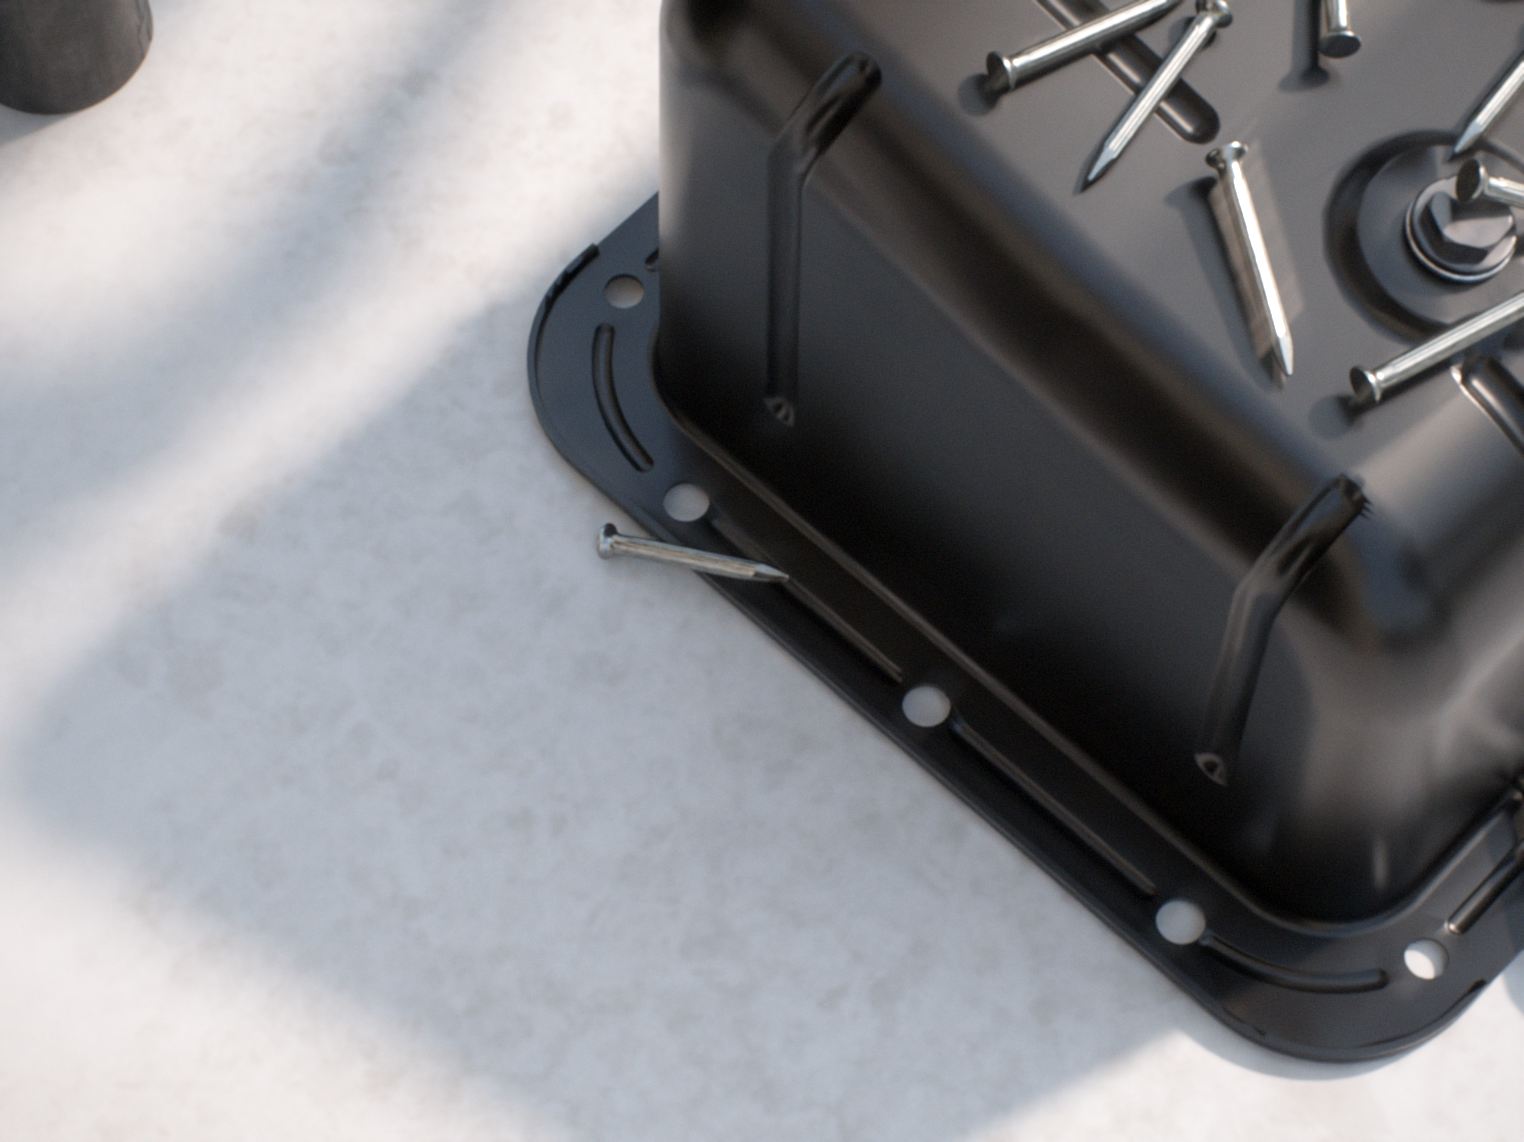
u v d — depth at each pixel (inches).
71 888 27.41
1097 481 24.58
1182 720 26.05
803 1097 26.57
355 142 30.48
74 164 30.42
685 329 27.88
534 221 30.10
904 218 24.46
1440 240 24.11
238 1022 26.90
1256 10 25.05
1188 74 24.78
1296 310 24.21
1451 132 24.88
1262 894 27.01
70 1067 26.75
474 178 30.30
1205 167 24.55
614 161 30.36
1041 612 26.57
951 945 27.10
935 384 25.39
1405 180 24.55
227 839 27.58
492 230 30.06
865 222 24.65
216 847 27.55
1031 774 27.59
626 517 28.81
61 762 27.89
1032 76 24.58
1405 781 25.20
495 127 30.53
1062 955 27.05
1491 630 24.31
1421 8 25.26
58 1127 26.54
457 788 27.75
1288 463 23.80
